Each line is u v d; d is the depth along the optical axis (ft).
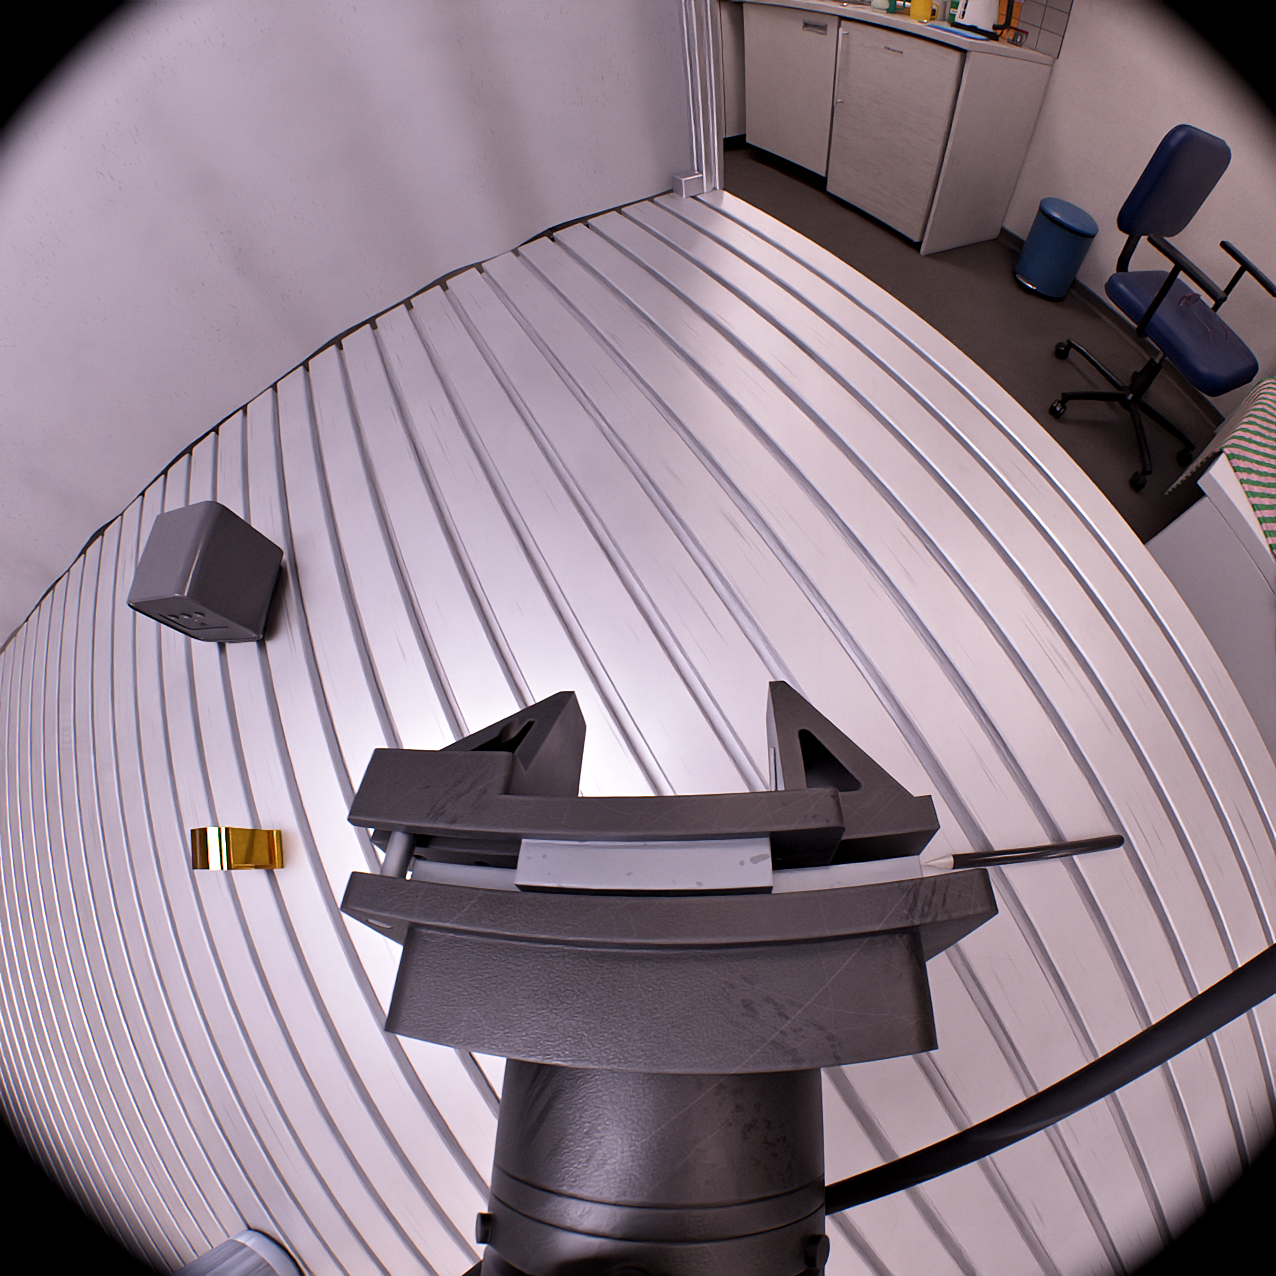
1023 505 1.042
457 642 1.067
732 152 6.818
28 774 1.103
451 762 0.296
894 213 5.104
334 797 0.972
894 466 1.103
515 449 1.239
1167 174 1.833
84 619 1.306
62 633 1.327
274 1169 0.637
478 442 1.317
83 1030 0.747
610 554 1.143
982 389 1.167
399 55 0.853
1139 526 3.607
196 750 1.051
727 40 4.828
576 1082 0.182
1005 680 0.901
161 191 0.785
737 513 1.100
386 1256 0.547
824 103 4.628
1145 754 0.794
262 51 0.634
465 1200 0.625
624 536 1.110
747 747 0.925
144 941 0.866
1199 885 0.682
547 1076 0.190
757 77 5.078
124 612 1.271
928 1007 0.178
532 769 0.326
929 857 0.808
